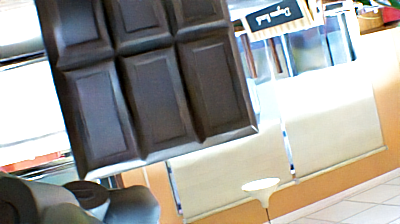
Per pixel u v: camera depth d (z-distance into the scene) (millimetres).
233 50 236
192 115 232
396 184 6904
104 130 221
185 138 229
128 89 225
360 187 7069
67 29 218
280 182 6561
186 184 6062
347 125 7015
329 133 6890
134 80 224
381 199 6450
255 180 6420
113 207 169
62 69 218
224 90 234
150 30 226
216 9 234
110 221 168
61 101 219
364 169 7140
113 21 223
